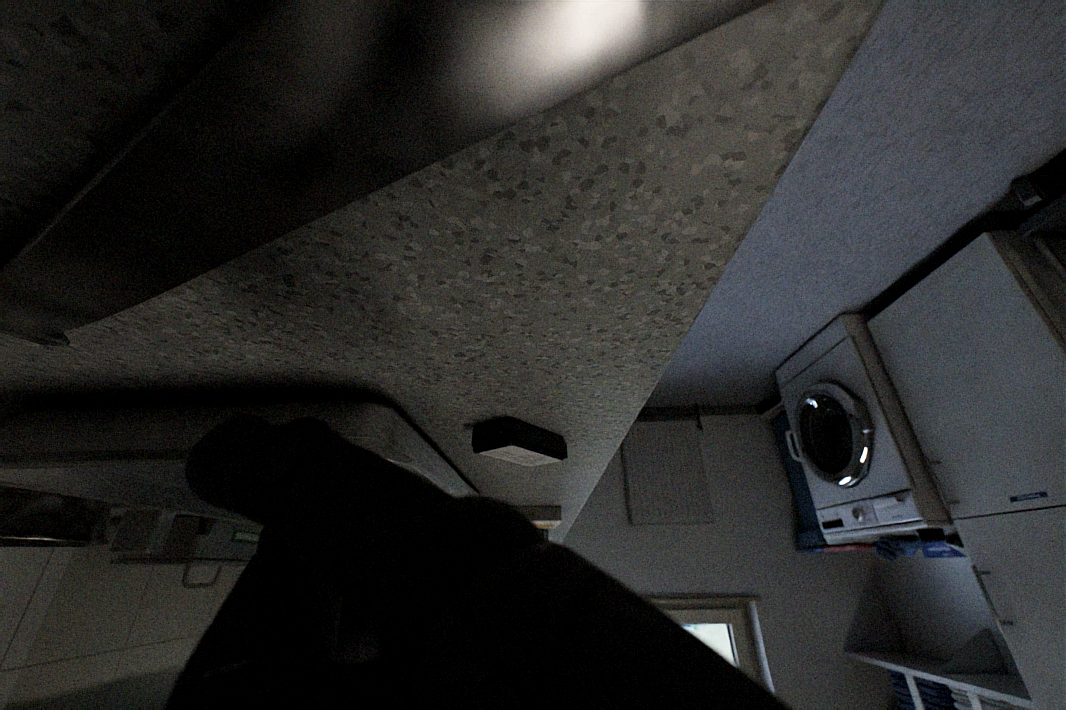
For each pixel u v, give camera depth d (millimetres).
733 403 2846
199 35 61
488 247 102
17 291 80
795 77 68
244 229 73
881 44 904
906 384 1581
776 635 2286
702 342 2078
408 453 198
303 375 166
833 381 1895
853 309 1830
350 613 80
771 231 1401
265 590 52
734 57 65
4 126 73
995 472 1279
